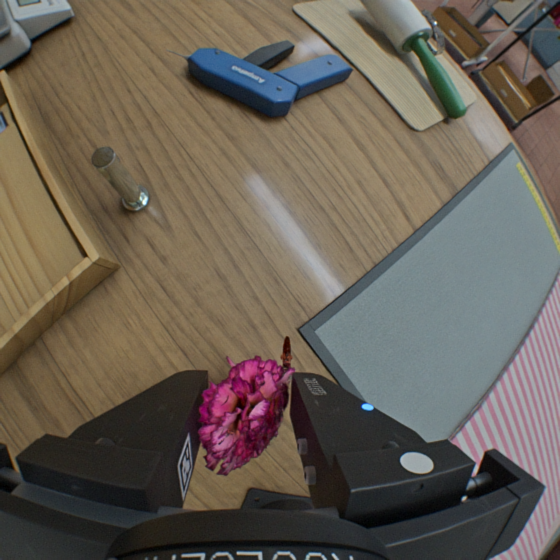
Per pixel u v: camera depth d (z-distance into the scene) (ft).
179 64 0.720
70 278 0.505
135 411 0.266
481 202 0.873
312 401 0.322
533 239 0.929
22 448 0.543
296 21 0.819
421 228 0.801
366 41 0.852
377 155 0.809
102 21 0.681
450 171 0.866
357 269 0.759
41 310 0.494
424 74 0.890
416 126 0.840
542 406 0.862
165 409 0.279
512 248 0.889
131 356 0.635
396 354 0.750
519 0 5.098
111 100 0.672
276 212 0.732
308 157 0.763
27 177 0.587
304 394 0.341
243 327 0.691
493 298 0.844
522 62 6.042
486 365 0.817
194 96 0.719
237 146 0.729
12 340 0.477
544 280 0.926
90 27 0.671
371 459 0.179
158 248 0.670
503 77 4.145
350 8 0.867
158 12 0.723
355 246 0.764
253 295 0.703
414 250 0.790
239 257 0.704
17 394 0.560
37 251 0.584
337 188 0.771
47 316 0.540
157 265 0.666
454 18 4.396
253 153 0.735
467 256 0.832
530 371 0.848
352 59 0.824
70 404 0.591
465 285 0.820
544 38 5.460
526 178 0.962
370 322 0.743
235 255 0.703
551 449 0.873
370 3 0.755
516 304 0.870
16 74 0.608
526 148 5.177
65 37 0.651
